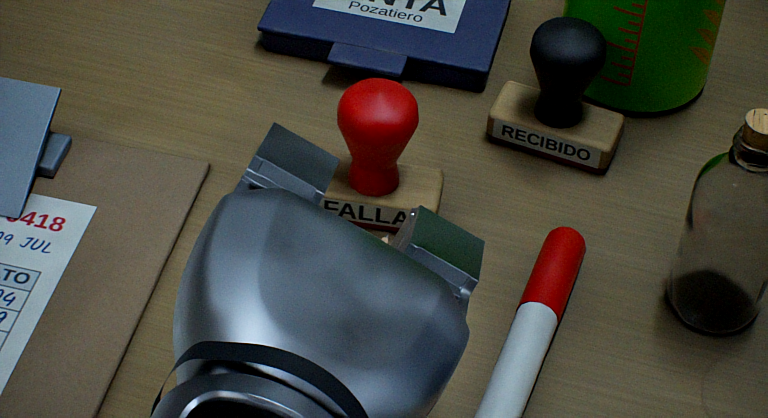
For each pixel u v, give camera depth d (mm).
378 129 603
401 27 722
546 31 648
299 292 428
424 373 433
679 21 667
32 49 722
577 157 674
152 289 612
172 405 391
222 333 411
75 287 609
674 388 593
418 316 445
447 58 707
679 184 677
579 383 592
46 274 613
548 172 678
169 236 632
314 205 461
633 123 705
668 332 614
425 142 688
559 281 608
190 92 705
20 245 624
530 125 674
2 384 571
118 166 661
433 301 453
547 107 669
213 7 752
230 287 421
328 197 636
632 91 695
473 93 715
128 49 725
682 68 689
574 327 613
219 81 711
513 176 675
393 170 633
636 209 664
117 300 605
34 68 712
